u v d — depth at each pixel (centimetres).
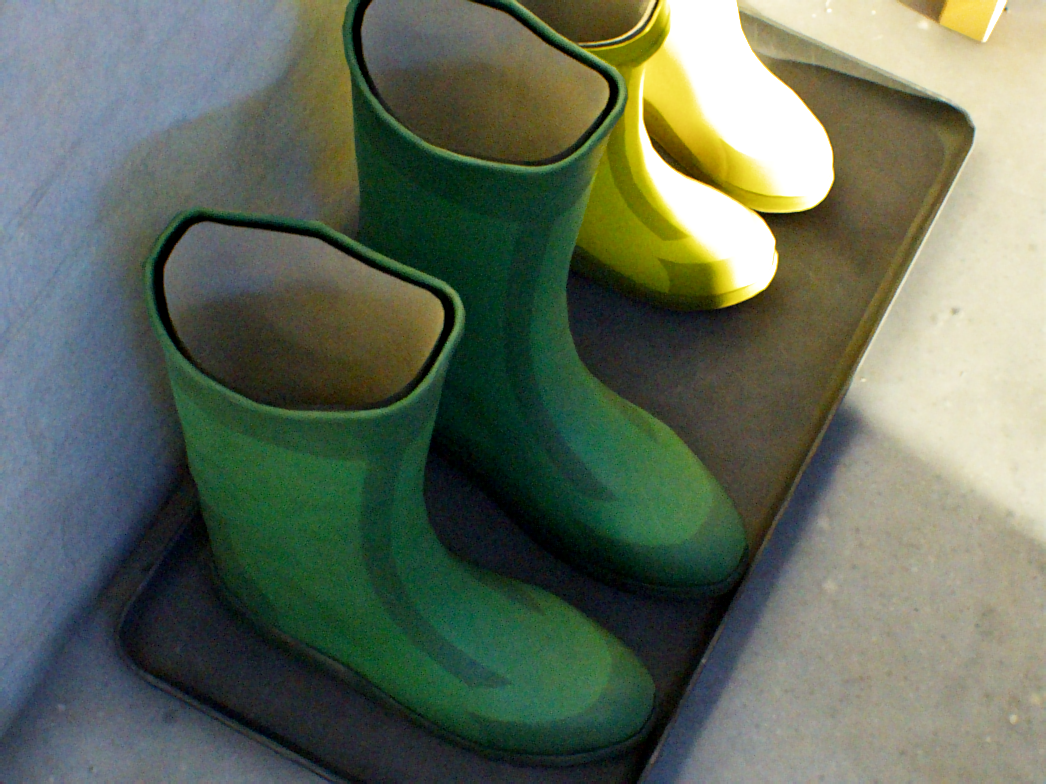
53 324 99.5
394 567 108.2
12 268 92.5
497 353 115.2
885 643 126.2
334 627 115.4
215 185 110.8
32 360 99.1
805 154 136.5
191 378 91.0
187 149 105.0
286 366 104.8
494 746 117.9
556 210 100.7
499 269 106.6
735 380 134.1
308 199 126.2
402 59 106.5
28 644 116.3
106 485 116.3
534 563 126.4
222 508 107.3
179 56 98.9
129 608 120.8
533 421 120.0
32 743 119.2
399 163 101.8
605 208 130.6
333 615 114.0
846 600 127.5
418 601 112.0
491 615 115.7
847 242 140.3
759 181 137.9
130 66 94.4
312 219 128.7
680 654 124.0
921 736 123.3
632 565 122.5
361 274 95.7
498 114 109.4
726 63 135.2
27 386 100.0
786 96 138.4
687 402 133.0
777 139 136.8
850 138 144.9
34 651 117.7
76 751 119.2
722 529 121.9
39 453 105.1
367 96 98.9
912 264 137.2
